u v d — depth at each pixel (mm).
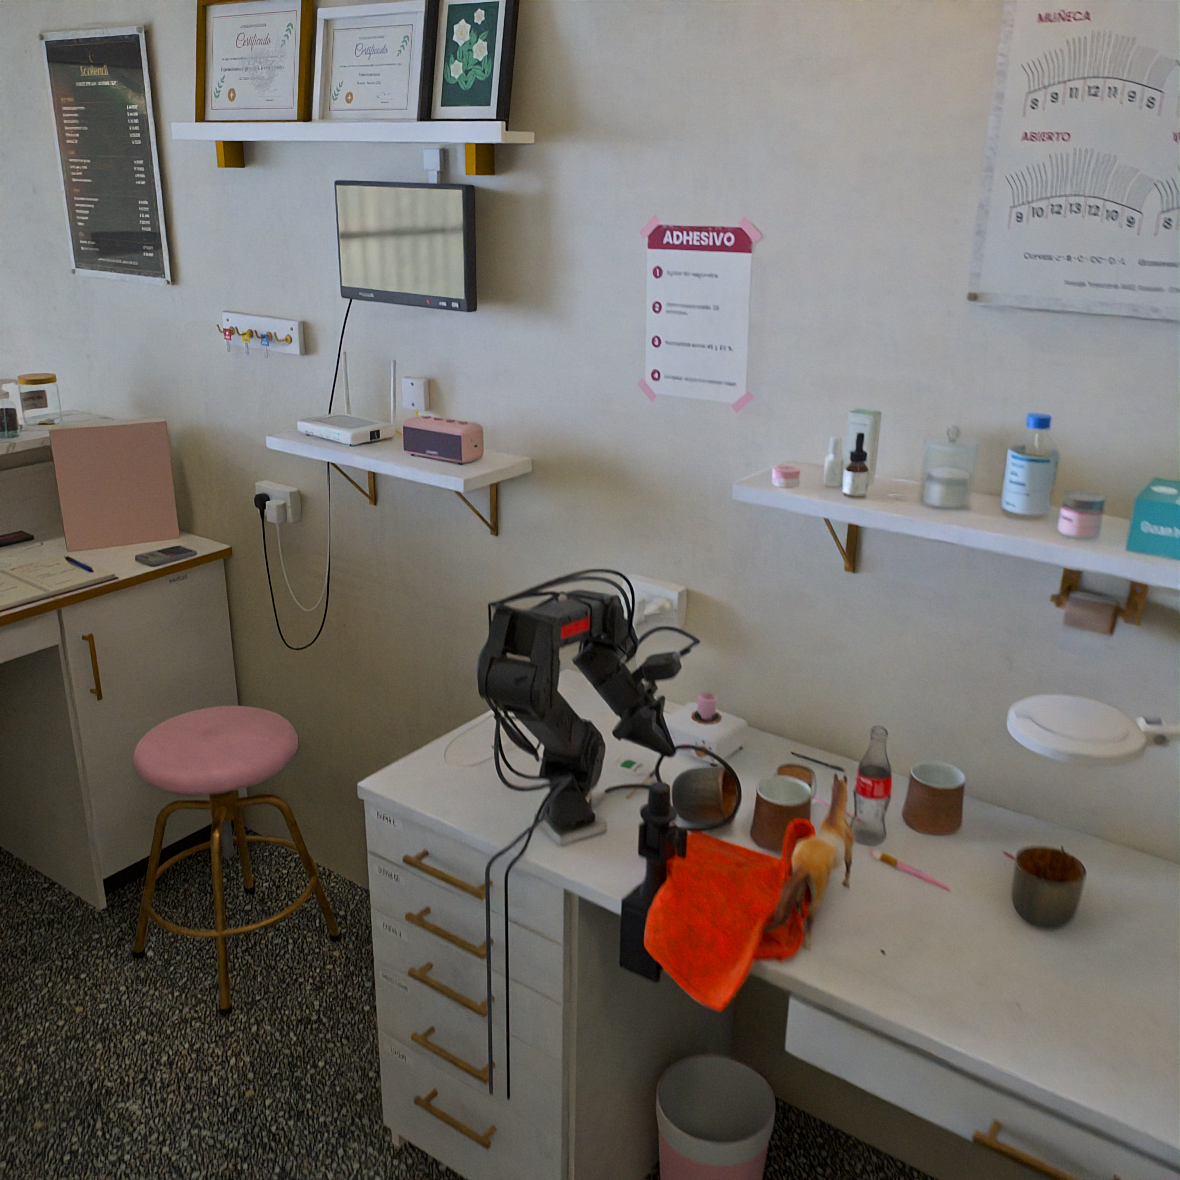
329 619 2608
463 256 2009
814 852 1418
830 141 1639
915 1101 1348
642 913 1490
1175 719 1579
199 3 2283
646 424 1956
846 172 1638
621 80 1806
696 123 1752
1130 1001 1357
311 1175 2020
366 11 2043
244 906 2737
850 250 1665
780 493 1638
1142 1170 1201
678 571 2002
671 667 1624
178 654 2715
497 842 1649
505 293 2057
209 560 2700
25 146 2795
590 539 2098
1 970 2510
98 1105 2160
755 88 1682
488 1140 1826
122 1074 2233
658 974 1511
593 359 1984
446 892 1760
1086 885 1575
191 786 2264
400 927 1855
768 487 1661
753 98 1688
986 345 1590
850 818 1726
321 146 2221
